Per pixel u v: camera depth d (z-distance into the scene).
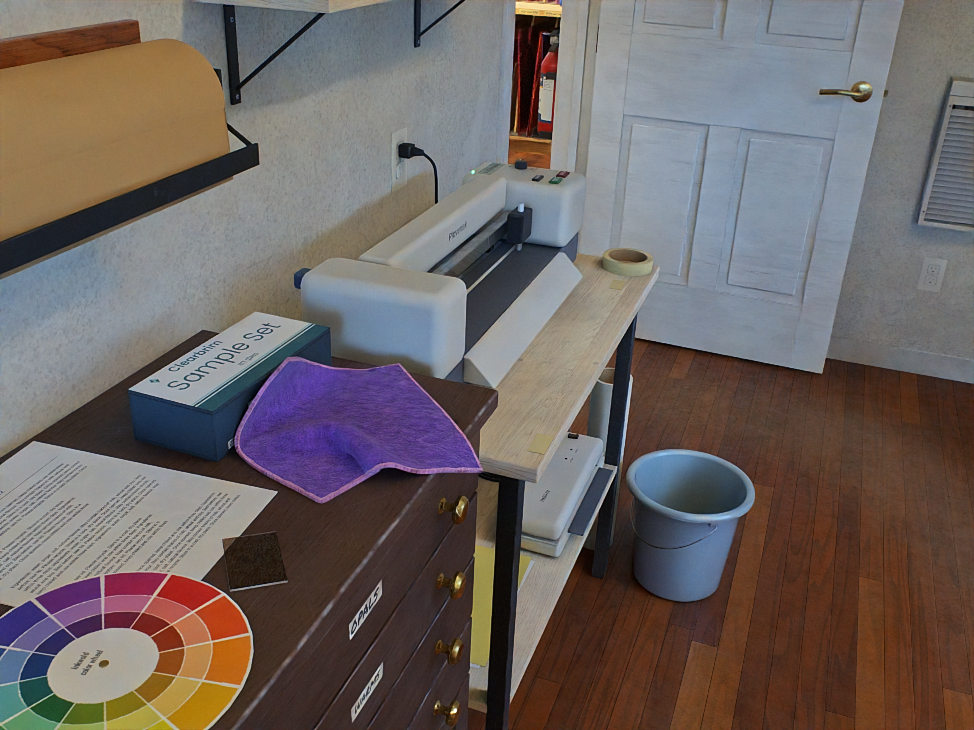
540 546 1.840
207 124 1.024
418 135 1.949
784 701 1.971
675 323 3.441
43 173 0.822
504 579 1.394
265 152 1.430
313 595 0.848
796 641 2.131
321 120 1.569
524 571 1.807
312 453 1.044
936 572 2.370
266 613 0.825
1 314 1.013
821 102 2.967
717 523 2.080
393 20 1.746
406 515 0.973
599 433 2.256
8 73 0.833
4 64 0.936
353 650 0.953
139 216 0.944
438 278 1.320
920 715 1.951
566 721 1.901
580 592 2.252
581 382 1.497
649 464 2.294
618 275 1.921
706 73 3.061
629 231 3.372
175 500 0.966
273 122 1.436
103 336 1.170
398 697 1.114
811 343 3.282
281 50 1.272
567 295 1.734
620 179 3.317
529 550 1.868
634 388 3.188
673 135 3.182
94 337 1.155
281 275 1.542
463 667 1.365
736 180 3.169
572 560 1.845
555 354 1.584
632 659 2.062
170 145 0.972
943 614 2.231
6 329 1.024
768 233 3.192
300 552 0.901
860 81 2.900
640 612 2.197
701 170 3.200
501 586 1.402
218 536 0.916
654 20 3.060
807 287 3.210
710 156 3.160
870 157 3.145
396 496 0.989
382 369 1.236
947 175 3.017
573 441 2.090
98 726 0.707
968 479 2.761
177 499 0.967
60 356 1.107
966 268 3.181
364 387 1.190
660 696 1.970
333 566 0.884
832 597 2.270
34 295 1.052
